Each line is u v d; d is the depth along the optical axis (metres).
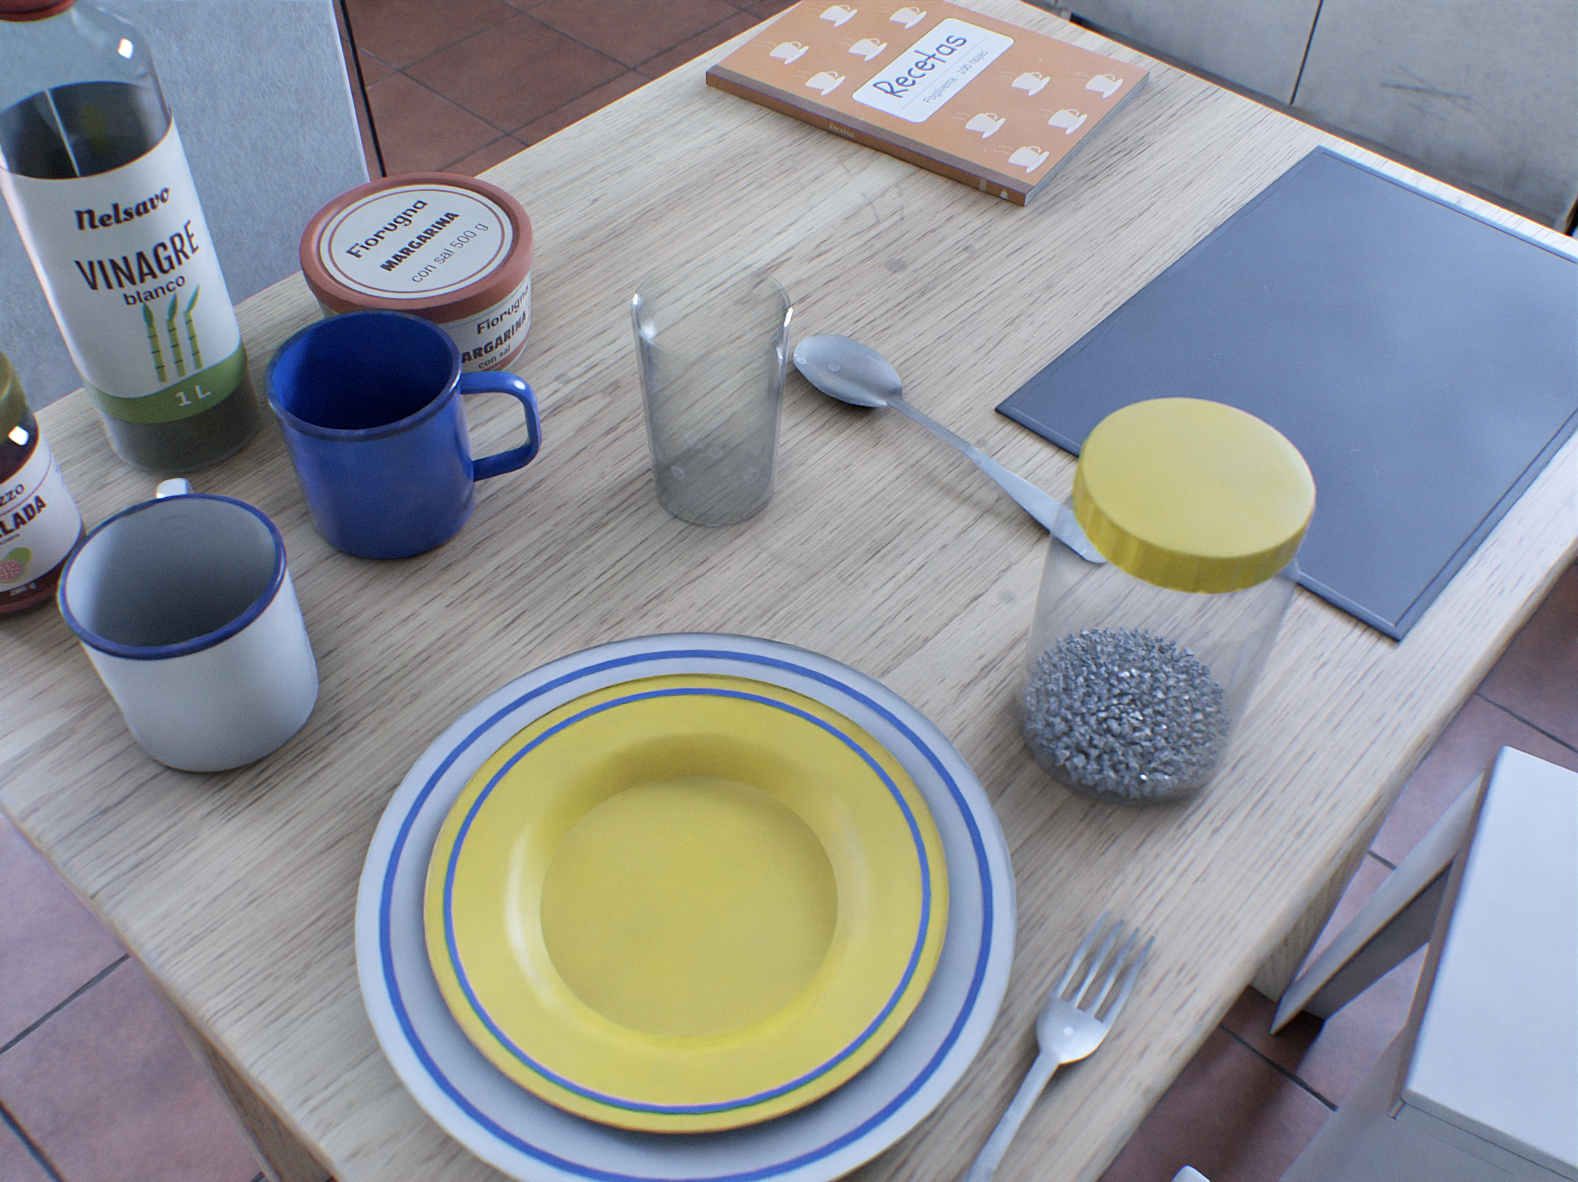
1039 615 0.683
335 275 0.733
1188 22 2.189
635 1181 0.496
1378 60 2.030
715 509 0.721
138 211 0.628
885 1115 0.512
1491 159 2.001
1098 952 0.571
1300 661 0.668
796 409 0.768
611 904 0.574
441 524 0.692
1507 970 0.895
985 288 0.836
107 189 0.614
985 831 0.586
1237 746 0.638
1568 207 1.968
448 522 0.695
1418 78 2.007
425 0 2.501
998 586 0.693
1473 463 0.750
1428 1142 0.864
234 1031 0.546
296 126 0.849
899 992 0.537
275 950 0.568
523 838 0.580
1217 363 0.795
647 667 0.636
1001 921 0.561
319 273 0.732
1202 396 0.778
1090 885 0.593
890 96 0.944
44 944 1.381
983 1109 0.533
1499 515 0.727
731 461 0.743
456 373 0.659
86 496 0.718
